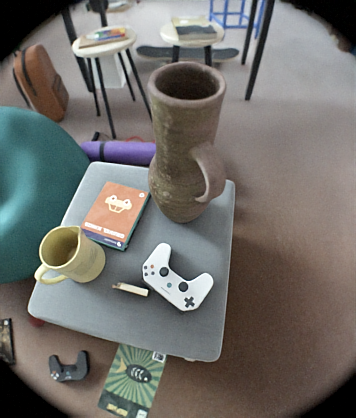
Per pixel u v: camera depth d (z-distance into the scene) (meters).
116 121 1.227
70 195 0.703
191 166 0.314
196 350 0.397
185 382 0.639
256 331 0.713
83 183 0.585
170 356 0.678
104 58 1.213
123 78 1.393
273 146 1.131
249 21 1.262
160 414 0.590
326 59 1.699
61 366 0.628
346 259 0.832
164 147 0.290
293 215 0.931
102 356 0.673
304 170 1.054
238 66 1.543
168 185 0.354
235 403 0.604
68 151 0.717
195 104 0.217
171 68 0.255
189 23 0.850
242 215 0.931
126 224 0.507
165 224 0.522
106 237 0.491
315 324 0.717
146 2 2.483
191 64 0.257
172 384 0.636
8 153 0.631
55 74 1.141
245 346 0.690
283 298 0.765
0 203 0.703
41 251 0.369
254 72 1.149
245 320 0.731
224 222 0.526
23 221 0.596
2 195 0.707
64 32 2.039
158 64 1.551
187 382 0.639
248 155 1.099
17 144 0.623
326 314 0.732
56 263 0.416
